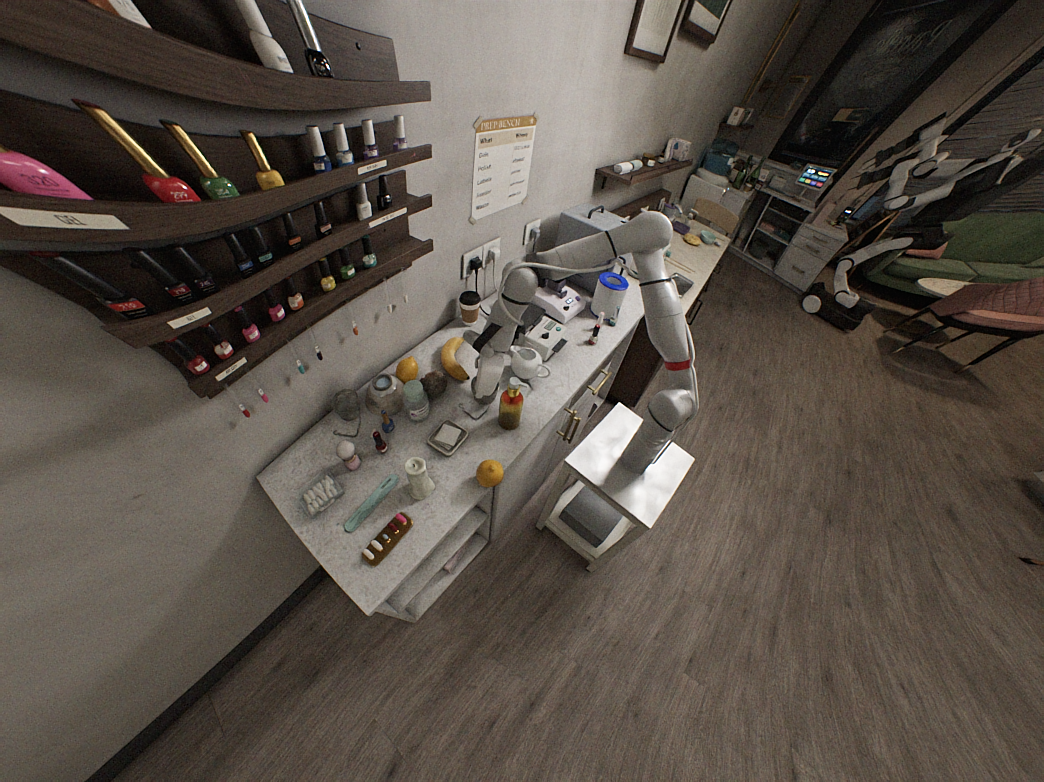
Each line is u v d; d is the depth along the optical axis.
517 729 1.044
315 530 0.696
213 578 0.771
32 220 0.299
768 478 1.863
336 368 0.840
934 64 3.358
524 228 1.189
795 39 3.167
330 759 0.950
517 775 0.970
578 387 1.042
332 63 0.432
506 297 0.744
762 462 1.930
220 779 0.932
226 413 0.601
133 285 0.396
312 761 0.947
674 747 1.055
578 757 1.012
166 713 0.932
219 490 0.665
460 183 0.819
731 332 2.691
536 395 1.005
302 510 0.717
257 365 0.621
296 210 0.509
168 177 0.342
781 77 3.736
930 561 1.636
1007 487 2.040
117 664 0.719
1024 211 3.589
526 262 0.738
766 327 2.855
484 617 1.308
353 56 0.446
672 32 1.117
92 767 0.867
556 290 1.178
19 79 0.326
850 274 4.048
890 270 3.632
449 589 1.361
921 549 1.672
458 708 1.065
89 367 0.418
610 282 1.206
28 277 0.358
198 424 0.556
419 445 0.868
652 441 0.924
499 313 0.782
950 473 2.060
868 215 3.981
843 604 1.430
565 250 0.719
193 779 0.934
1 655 0.569
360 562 0.674
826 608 1.409
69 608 0.581
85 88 0.339
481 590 1.377
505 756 0.993
